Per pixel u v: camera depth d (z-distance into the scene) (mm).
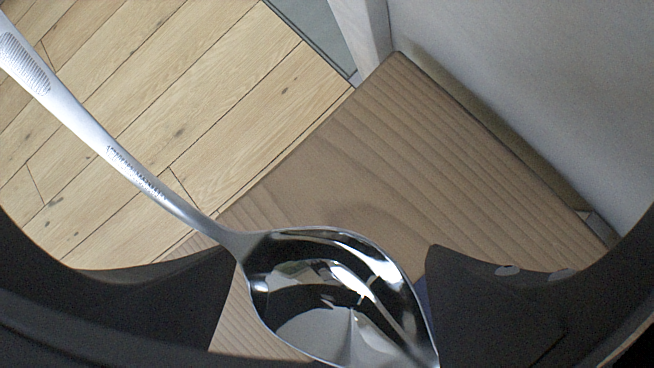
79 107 127
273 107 1104
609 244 210
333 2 359
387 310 114
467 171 236
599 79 123
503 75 206
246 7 1263
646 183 122
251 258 121
